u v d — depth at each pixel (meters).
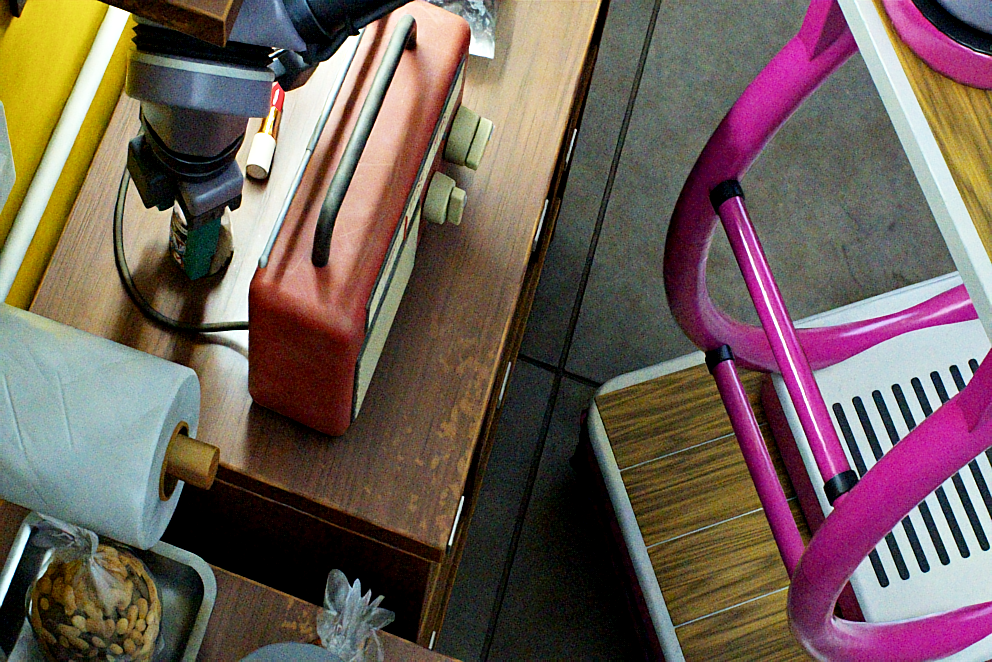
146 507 0.898
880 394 2.203
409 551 1.297
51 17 1.208
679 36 2.745
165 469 0.909
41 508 0.913
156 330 1.321
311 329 1.184
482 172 1.415
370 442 1.305
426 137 1.250
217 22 0.966
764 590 2.163
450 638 2.294
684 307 1.936
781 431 2.214
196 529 1.385
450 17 1.293
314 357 1.210
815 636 1.789
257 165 1.371
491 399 1.721
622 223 2.590
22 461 0.894
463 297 1.365
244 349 1.323
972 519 2.147
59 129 1.261
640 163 2.638
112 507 0.894
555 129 1.441
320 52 1.061
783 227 2.622
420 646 1.309
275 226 1.180
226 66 1.055
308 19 1.047
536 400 2.452
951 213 1.428
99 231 1.349
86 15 1.282
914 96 1.472
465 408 1.326
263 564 1.396
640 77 2.706
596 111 2.667
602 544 2.375
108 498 0.892
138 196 1.366
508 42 1.471
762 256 1.717
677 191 2.625
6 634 1.263
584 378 2.478
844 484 1.622
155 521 0.922
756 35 2.765
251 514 1.332
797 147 2.686
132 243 1.349
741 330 2.082
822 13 1.599
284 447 1.295
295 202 1.212
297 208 1.209
